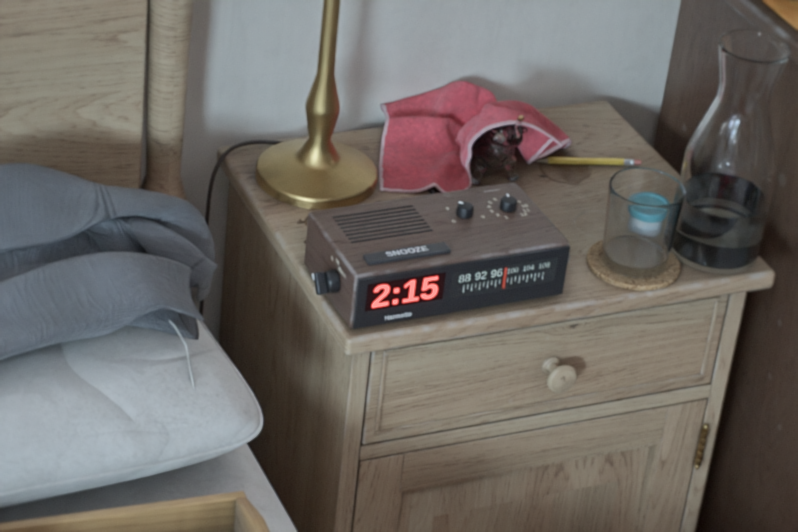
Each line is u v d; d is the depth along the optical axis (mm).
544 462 2420
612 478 2480
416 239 2227
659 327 2376
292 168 2414
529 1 2580
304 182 2399
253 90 2497
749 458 2631
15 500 1986
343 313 2203
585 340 2344
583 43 2644
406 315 2209
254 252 2470
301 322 2356
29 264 2154
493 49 2597
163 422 2033
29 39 2271
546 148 2507
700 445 2493
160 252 2181
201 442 2041
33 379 2022
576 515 2487
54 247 2176
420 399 2296
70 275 2064
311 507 2409
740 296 2399
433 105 2567
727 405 2661
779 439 2562
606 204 2457
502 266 2226
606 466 2470
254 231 2460
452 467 2369
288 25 2468
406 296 2195
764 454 2598
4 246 2131
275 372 2459
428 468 2355
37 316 2032
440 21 2546
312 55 2503
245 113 2510
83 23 2286
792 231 2476
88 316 2028
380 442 2310
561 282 2271
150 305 2054
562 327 2320
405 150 2503
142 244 2180
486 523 2437
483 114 2428
